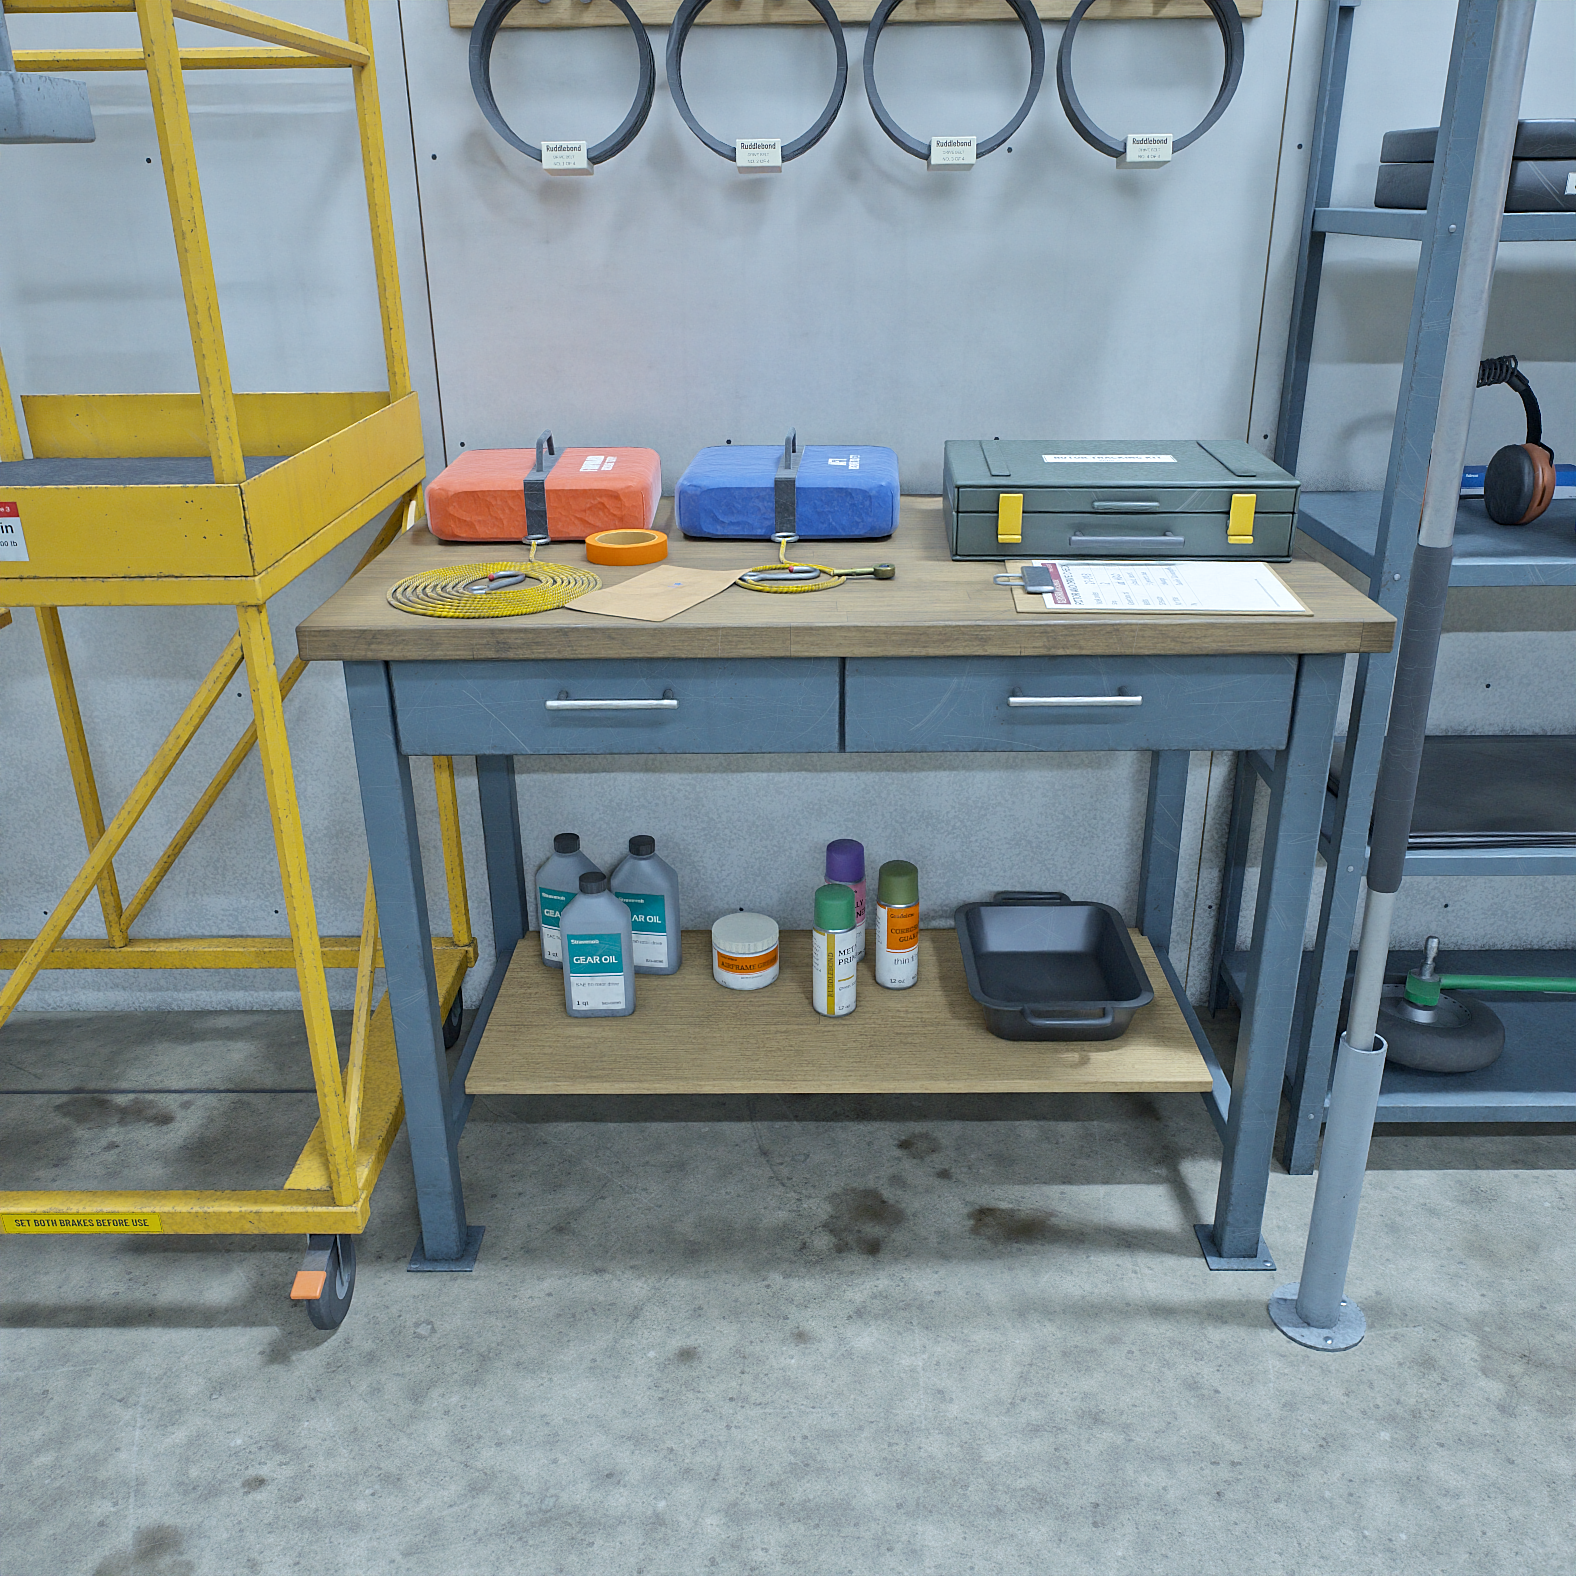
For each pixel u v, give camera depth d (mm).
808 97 1982
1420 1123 2225
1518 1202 2051
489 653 1566
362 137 1905
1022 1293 1894
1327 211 1948
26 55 1872
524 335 2110
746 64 1967
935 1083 2017
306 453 1601
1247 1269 1927
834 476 1879
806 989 2250
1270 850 1727
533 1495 1610
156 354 2126
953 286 2077
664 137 2004
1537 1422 1689
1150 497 1745
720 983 2264
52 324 2110
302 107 1993
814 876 2454
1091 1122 2237
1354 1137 1707
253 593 1464
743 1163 2152
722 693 1624
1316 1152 2162
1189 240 2050
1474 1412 1703
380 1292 1909
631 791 2395
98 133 2009
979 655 1562
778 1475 1631
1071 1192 2082
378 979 2542
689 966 2320
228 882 2469
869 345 2111
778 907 2478
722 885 2463
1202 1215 2033
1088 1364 1779
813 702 1627
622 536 1864
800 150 1926
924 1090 2022
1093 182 2021
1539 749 2214
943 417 2150
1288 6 1933
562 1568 1524
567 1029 2151
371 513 1840
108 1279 1938
